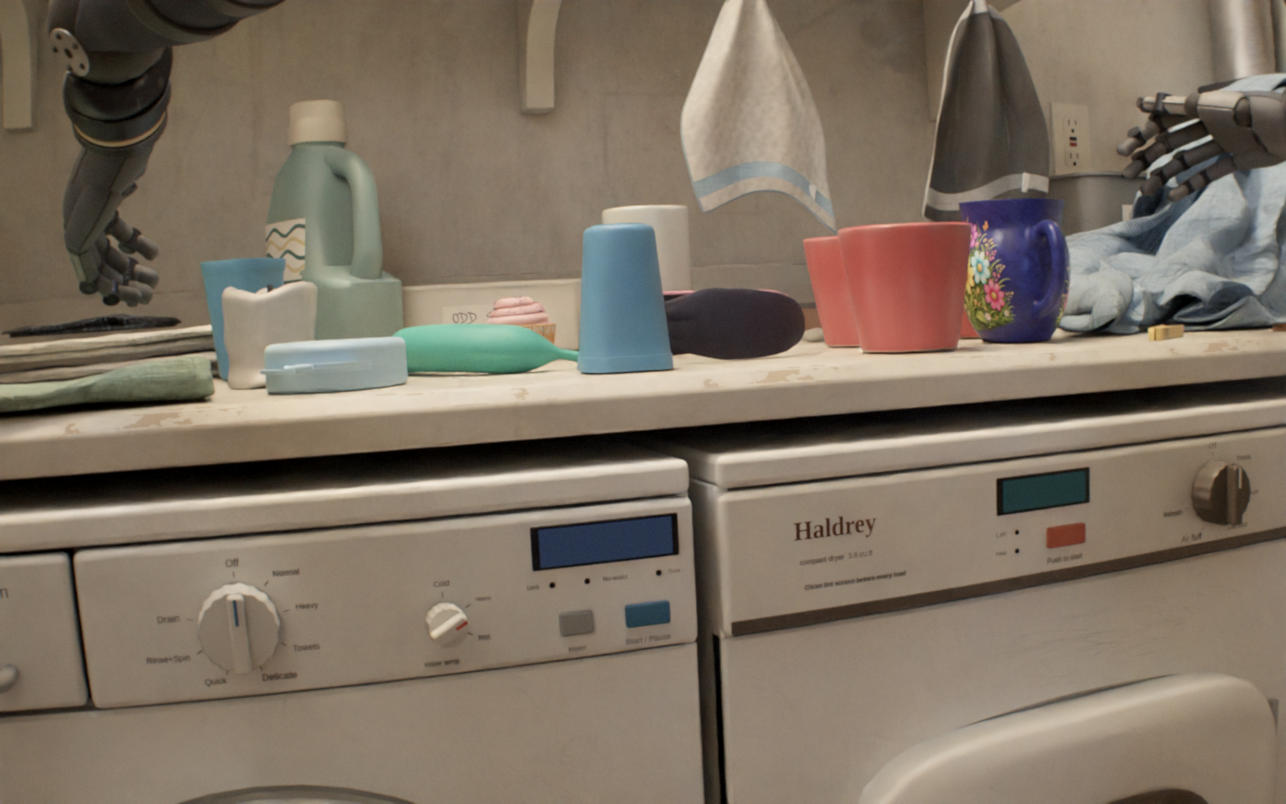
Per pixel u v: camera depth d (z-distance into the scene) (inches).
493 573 29.48
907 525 33.68
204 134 51.45
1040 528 35.39
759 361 35.93
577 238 58.20
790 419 40.54
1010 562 35.06
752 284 60.80
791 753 32.99
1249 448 38.52
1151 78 70.66
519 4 55.81
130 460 26.66
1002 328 40.37
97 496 28.11
